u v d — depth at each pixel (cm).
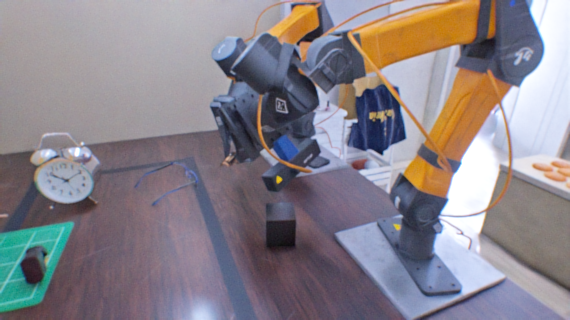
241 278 54.5
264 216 71.5
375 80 230.3
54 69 97.1
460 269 55.9
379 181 237.5
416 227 53.0
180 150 105.3
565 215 158.8
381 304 50.1
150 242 62.6
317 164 92.4
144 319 46.8
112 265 56.7
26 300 49.1
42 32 92.7
